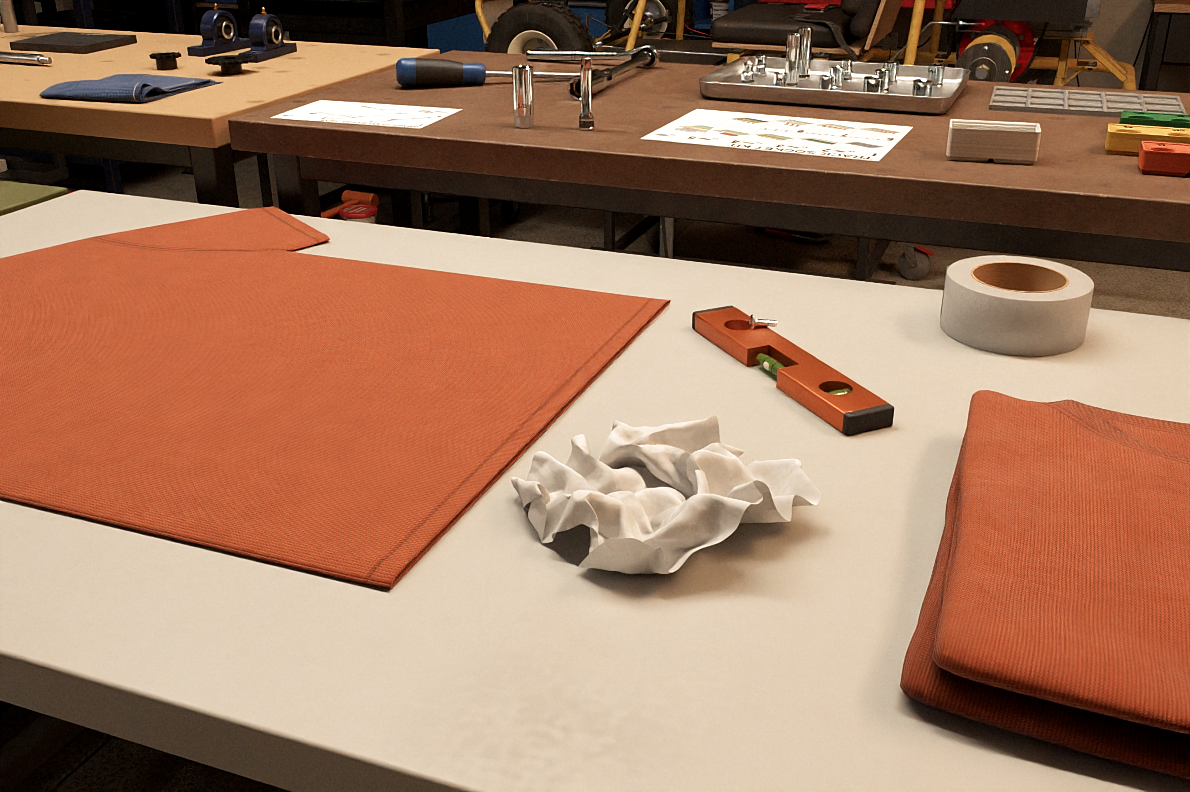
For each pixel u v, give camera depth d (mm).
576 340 986
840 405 842
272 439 823
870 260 3256
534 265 1179
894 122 1310
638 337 1004
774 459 802
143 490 758
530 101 1281
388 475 775
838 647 613
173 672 597
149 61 1720
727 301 1083
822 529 719
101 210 1369
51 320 1035
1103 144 1208
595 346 973
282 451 806
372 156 1294
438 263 1187
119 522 725
